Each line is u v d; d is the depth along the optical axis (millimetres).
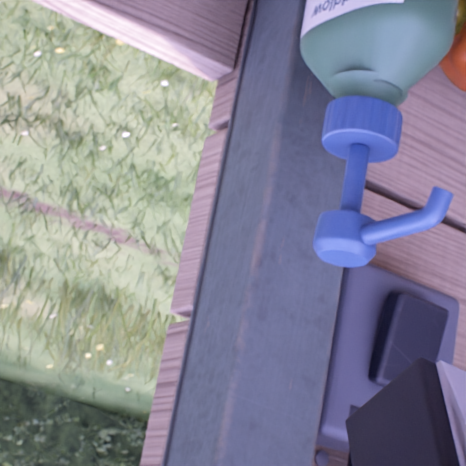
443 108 652
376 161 473
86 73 3535
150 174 4276
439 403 84
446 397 85
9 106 3869
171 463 497
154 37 555
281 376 491
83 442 9682
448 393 85
